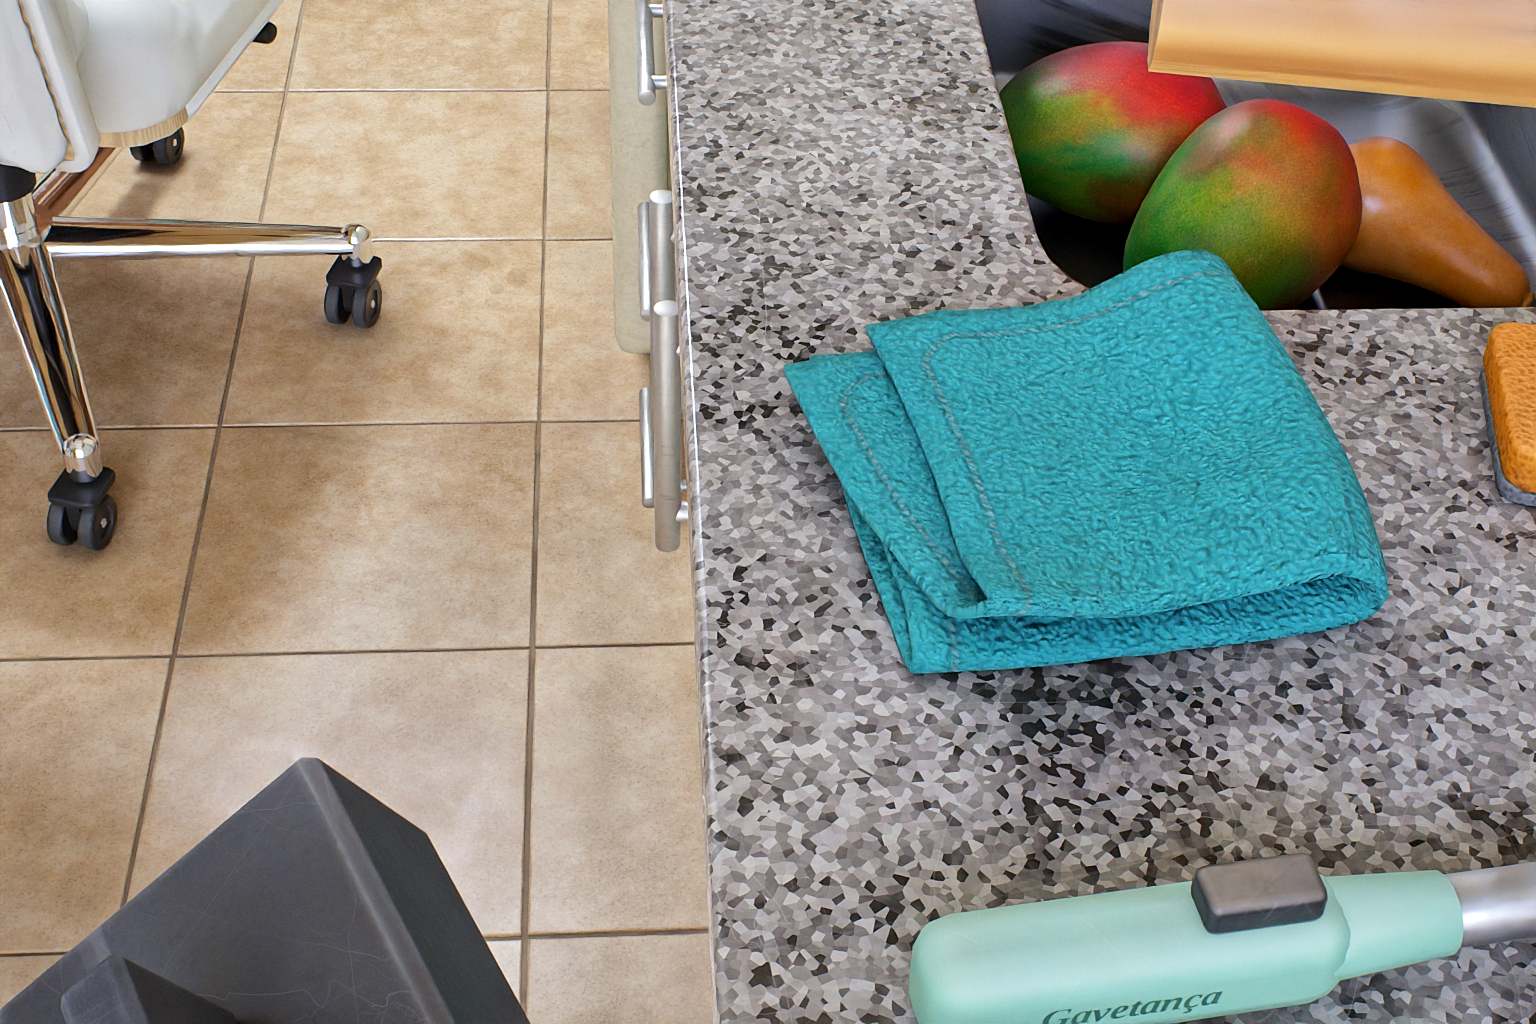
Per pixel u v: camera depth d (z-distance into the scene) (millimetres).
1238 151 980
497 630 1840
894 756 588
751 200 786
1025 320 701
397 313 2167
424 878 219
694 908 1629
